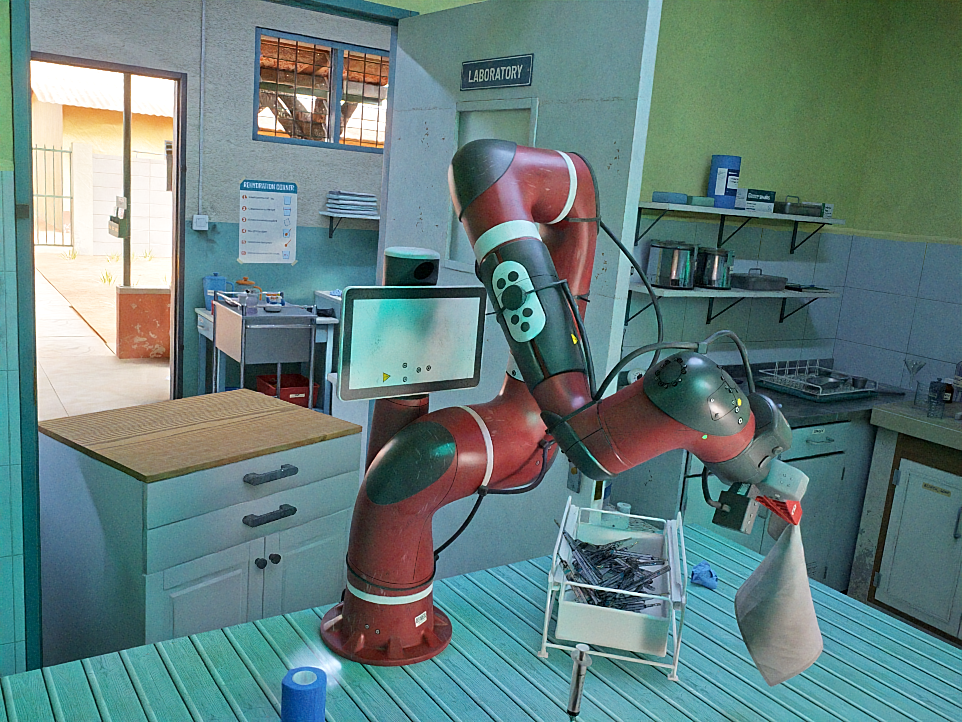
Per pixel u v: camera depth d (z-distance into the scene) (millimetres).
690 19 3154
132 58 4583
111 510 2261
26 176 2071
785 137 3582
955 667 1385
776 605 1107
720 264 3241
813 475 3187
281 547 2546
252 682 1179
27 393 2174
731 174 3223
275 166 5135
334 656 1261
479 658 1289
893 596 3284
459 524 2367
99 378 6128
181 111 4775
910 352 3759
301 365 5434
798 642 1099
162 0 4603
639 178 1805
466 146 1118
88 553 2365
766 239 3636
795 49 3498
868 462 3417
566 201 1169
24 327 2138
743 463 957
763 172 3551
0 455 2171
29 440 2200
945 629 3123
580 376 997
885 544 3308
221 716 1100
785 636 1102
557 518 2026
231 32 4833
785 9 3416
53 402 5434
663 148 3215
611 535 1589
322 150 5276
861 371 3960
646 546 1580
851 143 3836
